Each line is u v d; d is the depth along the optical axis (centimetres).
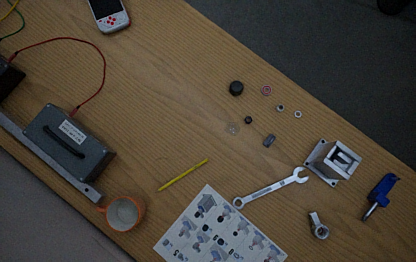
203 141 85.7
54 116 77.8
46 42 89.4
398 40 183.5
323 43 182.3
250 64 89.5
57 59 88.6
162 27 90.8
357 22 184.8
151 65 88.9
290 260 81.2
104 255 73.0
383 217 83.4
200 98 87.6
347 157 76.2
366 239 82.4
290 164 85.2
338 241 82.2
